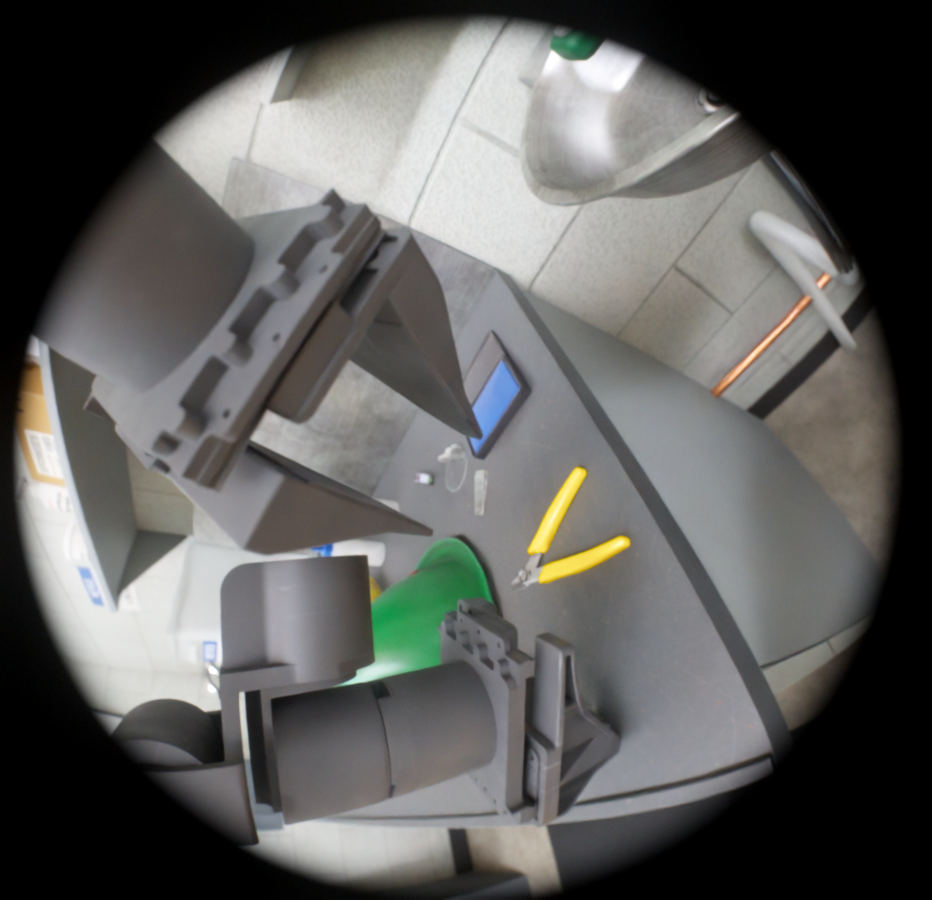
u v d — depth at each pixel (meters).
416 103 0.391
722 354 0.771
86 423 0.461
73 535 0.630
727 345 0.754
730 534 0.338
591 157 0.316
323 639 0.160
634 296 0.634
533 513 0.376
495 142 0.436
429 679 0.192
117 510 0.653
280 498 0.093
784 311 0.711
